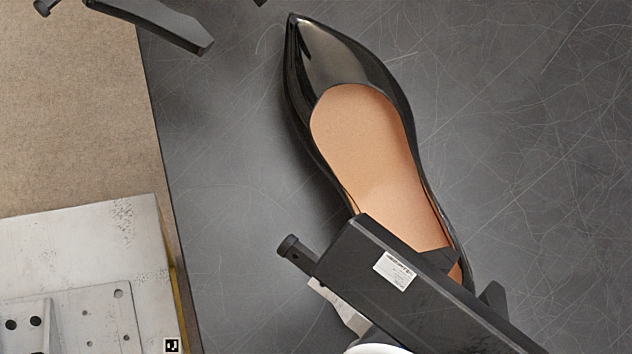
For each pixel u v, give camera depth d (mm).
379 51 701
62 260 894
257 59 698
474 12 711
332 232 665
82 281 889
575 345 643
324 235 664
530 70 699
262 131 684
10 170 1399
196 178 674
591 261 660
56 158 1405
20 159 1403
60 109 1425
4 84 1435
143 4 581
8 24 1462
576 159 681
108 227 903
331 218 667
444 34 706
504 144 683
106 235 901
